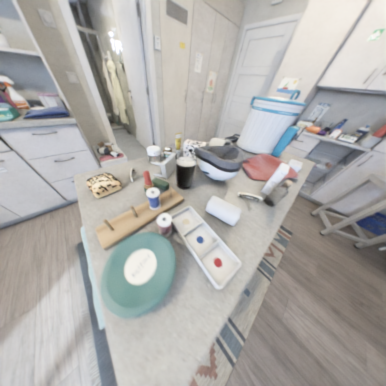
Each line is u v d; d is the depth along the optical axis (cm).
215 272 22.6
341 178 146.1
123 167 47.0
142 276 17.8
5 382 53.4
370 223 145.6
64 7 90.5
